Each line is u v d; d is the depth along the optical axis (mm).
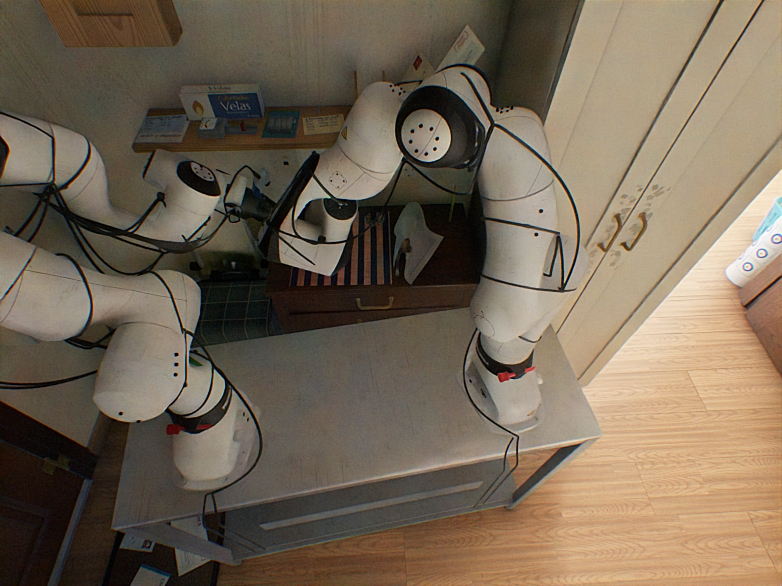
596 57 727
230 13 972
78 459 1614
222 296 1478
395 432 951
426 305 1337
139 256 1583
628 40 716
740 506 1651
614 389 1922
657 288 1286
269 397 996
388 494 1427
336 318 1366
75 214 735
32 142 620
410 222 1200
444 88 557
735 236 2479
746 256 2187
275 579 1499
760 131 875
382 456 921
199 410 811
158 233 862
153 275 704
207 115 1099
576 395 1006
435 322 1120
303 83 1106
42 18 962
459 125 553
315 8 973
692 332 2100
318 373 1032
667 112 818
